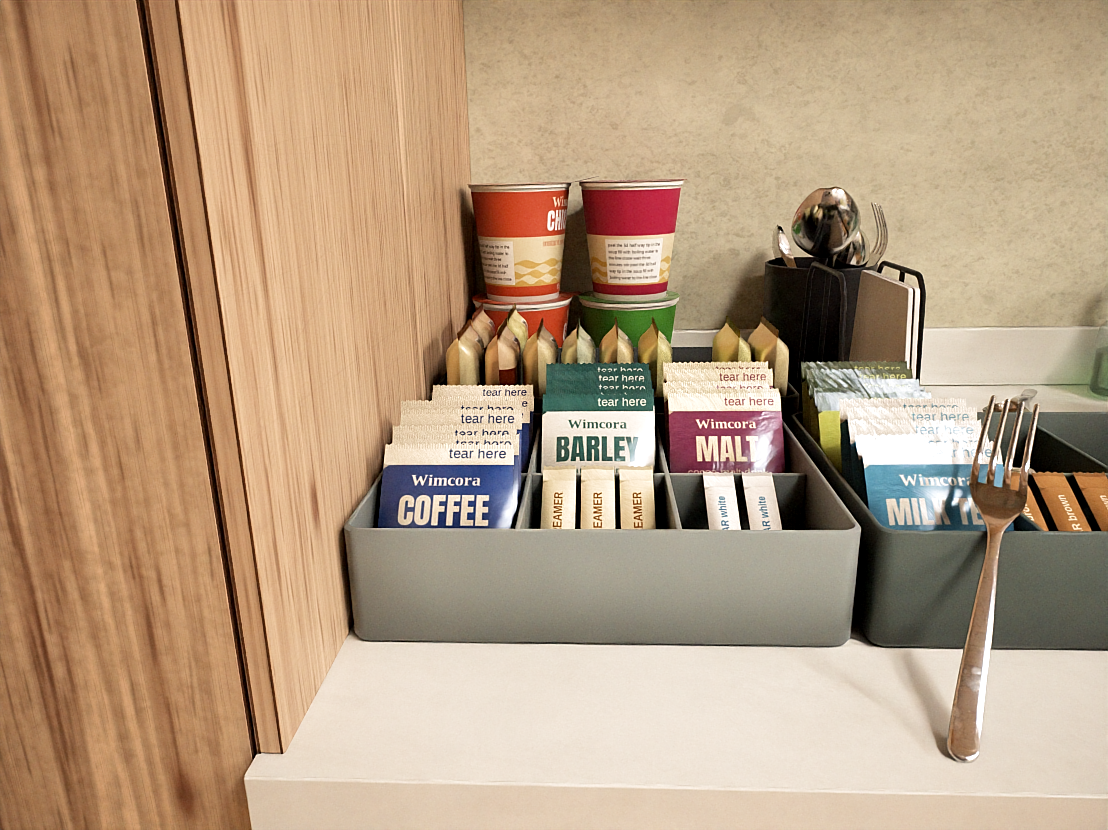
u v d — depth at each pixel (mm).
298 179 344
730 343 572
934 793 302
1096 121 768
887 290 628
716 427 505
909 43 757
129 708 326
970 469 416
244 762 331
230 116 281
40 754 335
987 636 342
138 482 296
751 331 836
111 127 260
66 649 319
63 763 336
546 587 390
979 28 750
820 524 438
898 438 436
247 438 294
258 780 316
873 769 314
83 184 265
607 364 557
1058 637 384
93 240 271
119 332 280
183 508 298
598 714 349
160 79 255
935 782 307
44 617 315
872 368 547
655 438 541
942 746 326
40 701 327
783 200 804
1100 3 739
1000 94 766
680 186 737
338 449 397
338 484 396
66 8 250
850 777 311
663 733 337
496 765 320
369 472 450
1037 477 455
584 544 382
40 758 335
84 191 266
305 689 351
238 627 312
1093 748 323
